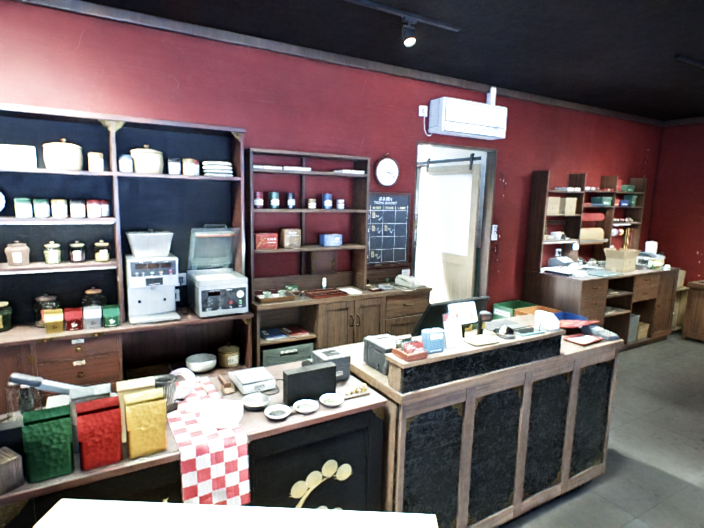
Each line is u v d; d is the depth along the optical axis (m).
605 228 5.482
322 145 3.556
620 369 4.530
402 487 1.829
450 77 4.051
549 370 2.232
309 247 3.422
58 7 2.559
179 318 2.844
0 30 2.480
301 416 1.639
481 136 4.237
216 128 2.856
